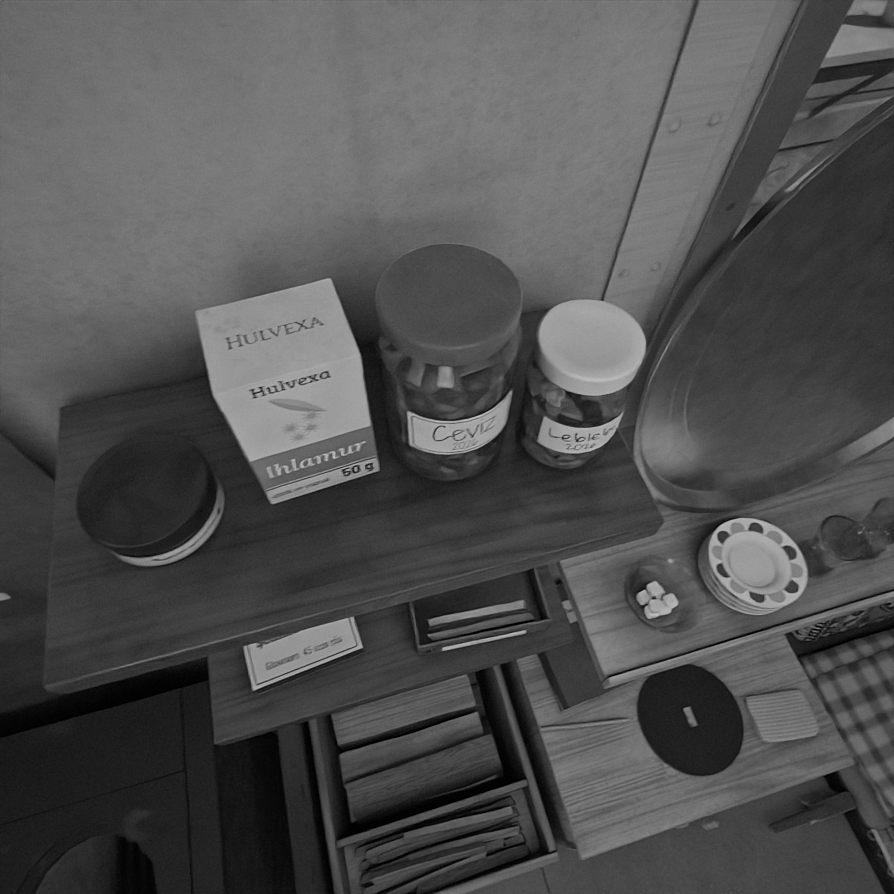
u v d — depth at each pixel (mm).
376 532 385
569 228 431
